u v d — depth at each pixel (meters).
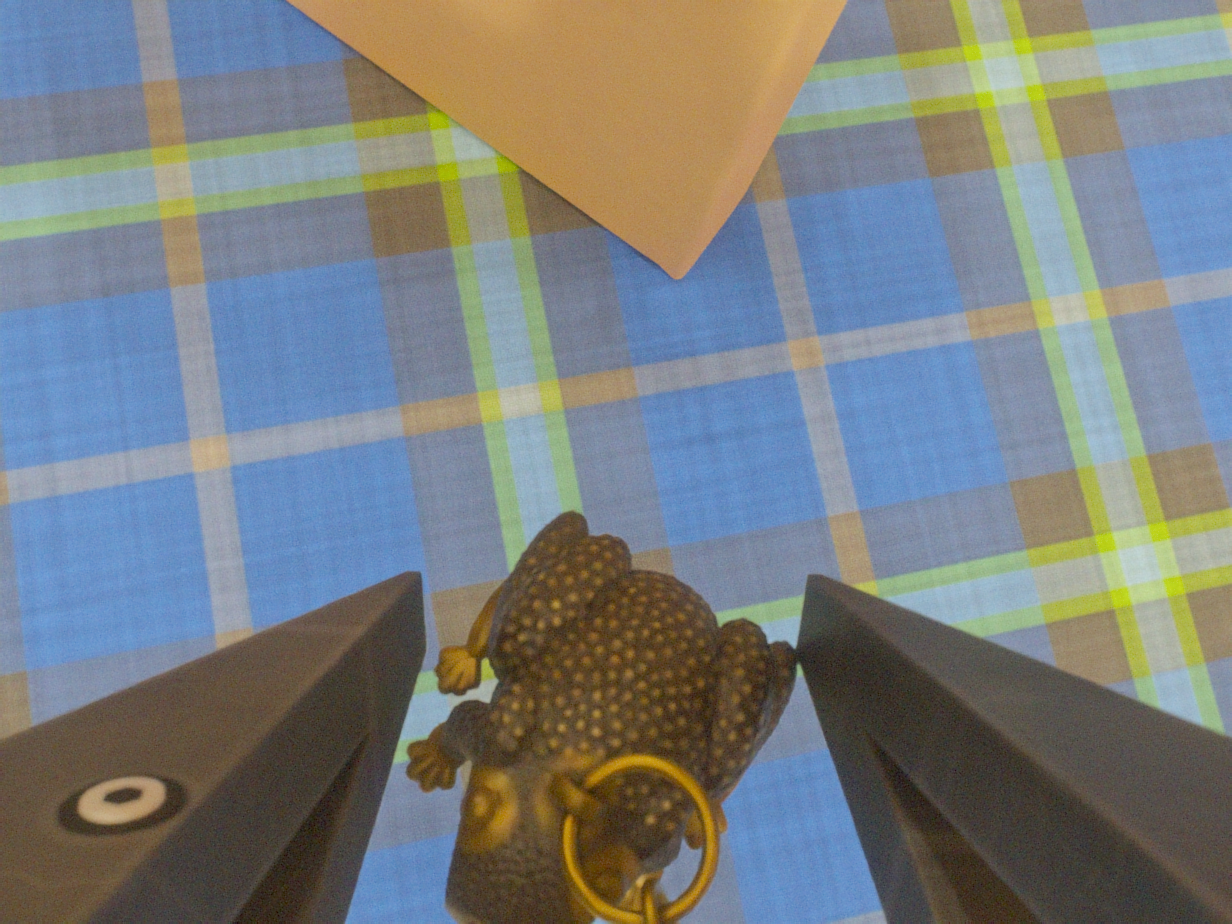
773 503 0.209
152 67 0.211
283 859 0.073
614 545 0.097
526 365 0.208
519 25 0.162
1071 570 0.214
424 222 0.212
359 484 0.200
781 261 0.219
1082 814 0.053
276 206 0.209
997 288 0.223
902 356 0.218
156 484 0.196
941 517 0.212
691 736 0.090
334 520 0.199
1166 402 0.223
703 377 0.212
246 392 0.201
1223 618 0.215
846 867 0.198
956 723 0.068
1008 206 0.227
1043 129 0.232
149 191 0.206
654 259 0.210
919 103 0.229
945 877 0.075
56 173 0.205
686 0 0.130
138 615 0.192
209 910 0.053
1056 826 0.056
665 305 0.214
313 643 0.075
